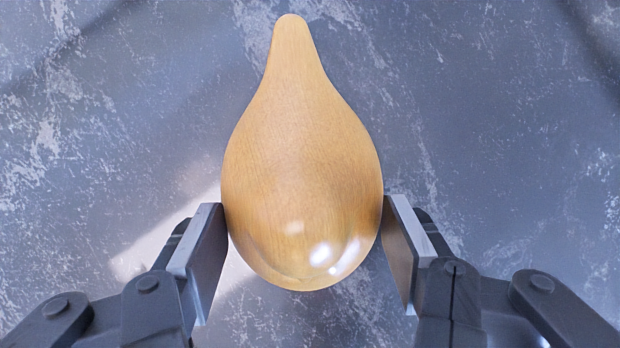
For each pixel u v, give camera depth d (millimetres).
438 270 83
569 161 167
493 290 83
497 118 166
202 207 115
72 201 167
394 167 167
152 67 163
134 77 163
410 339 172
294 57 122
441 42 164
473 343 59
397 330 172
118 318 78
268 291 170
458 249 169
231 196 117
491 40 164
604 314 172
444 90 165
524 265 170
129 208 167
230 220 121
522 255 170
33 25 162
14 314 170
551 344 68
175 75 164
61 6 161
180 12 162
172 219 167
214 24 162
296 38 122
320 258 98
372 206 120
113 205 167
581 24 164
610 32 164
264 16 162
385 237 123
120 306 81
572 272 171
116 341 76
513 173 167
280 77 122
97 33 162
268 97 121
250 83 164
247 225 112
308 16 162
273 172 103
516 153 167
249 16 162
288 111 117
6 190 166
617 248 170
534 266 170
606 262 170
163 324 70
